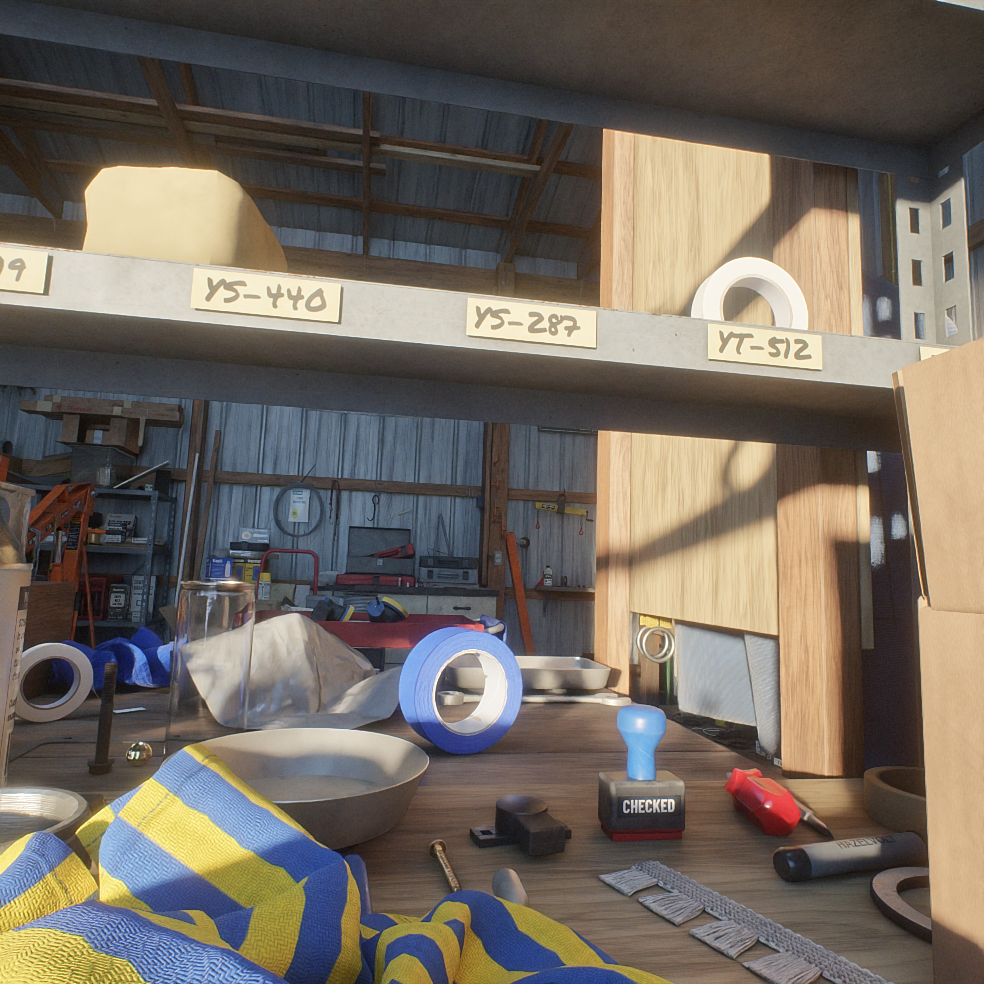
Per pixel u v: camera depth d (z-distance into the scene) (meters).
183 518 4.875
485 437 5.372
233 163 4.937
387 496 5.331
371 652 3.576
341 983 0.188
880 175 3.087
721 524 0.820
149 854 0.209
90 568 4.891
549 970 0.197
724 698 0.987
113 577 4.785
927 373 0.260
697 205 0.932
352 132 4.187
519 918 0.237
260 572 4.235
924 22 0.479
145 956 0.131
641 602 1.041
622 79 0.545
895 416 0.565
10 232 5.025
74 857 0.208
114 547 4.444
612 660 1.068
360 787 0.426
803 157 0.593
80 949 0.131
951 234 0.588
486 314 0.348
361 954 0.200
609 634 1.072
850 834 0.417
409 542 5.270
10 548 0.357
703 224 0.912
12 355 0.460
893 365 0.391
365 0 0.478
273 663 0.777
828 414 0.566
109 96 3.956
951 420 0.250
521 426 5.593
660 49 0.512
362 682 0.837
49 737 0.645
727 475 0.813
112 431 4.529
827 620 0.575
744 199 0.811
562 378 0.492
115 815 0.230
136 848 0.209
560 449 5.637
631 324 0.364
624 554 1.092
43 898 0.195
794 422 0.561
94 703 0.804
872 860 0.359
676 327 0.369
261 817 0.228
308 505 5.157
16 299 0.311
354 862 0.294
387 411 0.501
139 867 0.206
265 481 5.142
